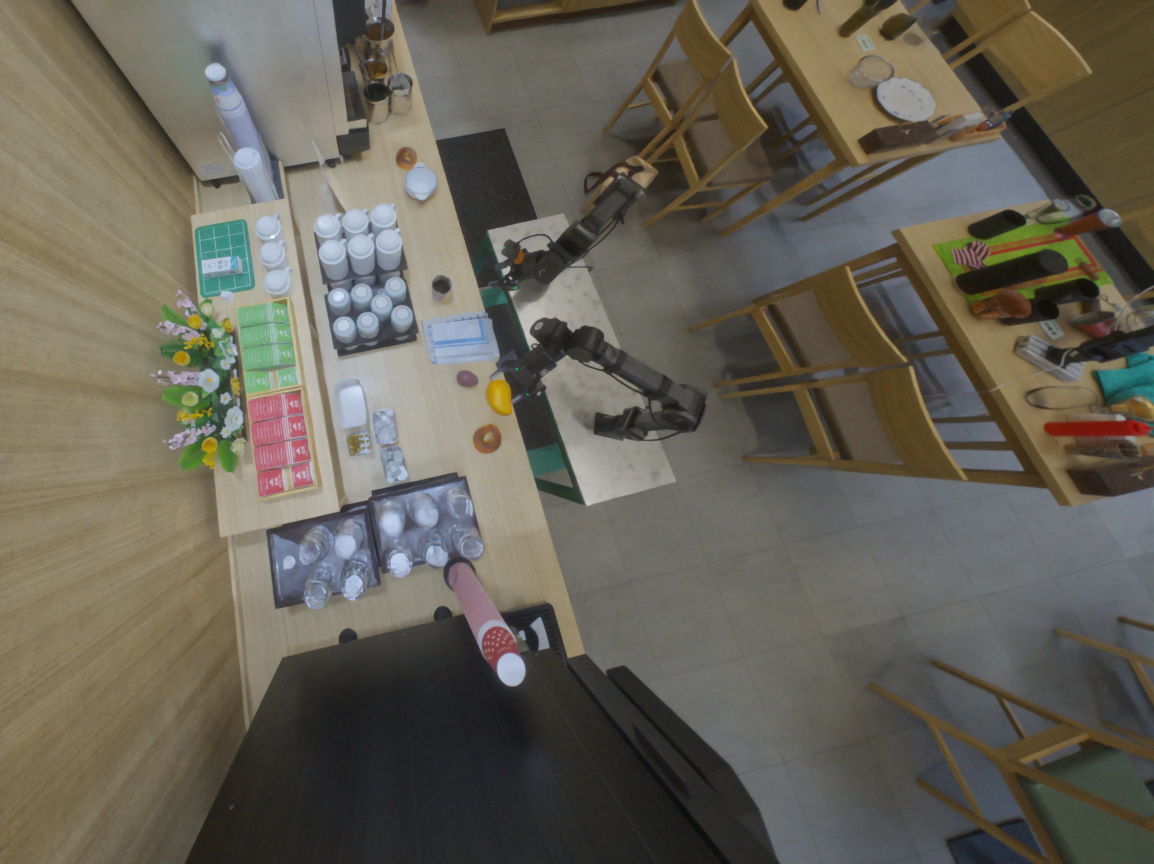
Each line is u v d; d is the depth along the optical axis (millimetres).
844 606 1830
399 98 1452
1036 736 1412
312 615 1085
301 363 1053
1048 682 1752
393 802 536
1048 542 1902
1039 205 1565
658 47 2720
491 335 1285
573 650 1064
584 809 475
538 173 2450
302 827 528
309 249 1379
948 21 2721
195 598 899
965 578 1861
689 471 1986
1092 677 1757
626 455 1179
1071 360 1329
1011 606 1830
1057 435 1317
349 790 569
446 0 2834
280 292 1072
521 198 2397
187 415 848
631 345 2159
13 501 521
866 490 1963
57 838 490
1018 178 2443
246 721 1004
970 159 2480
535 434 1720
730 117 1690
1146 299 2232
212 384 906
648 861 410
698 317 2202
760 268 2281
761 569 1870
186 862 514
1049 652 1782
